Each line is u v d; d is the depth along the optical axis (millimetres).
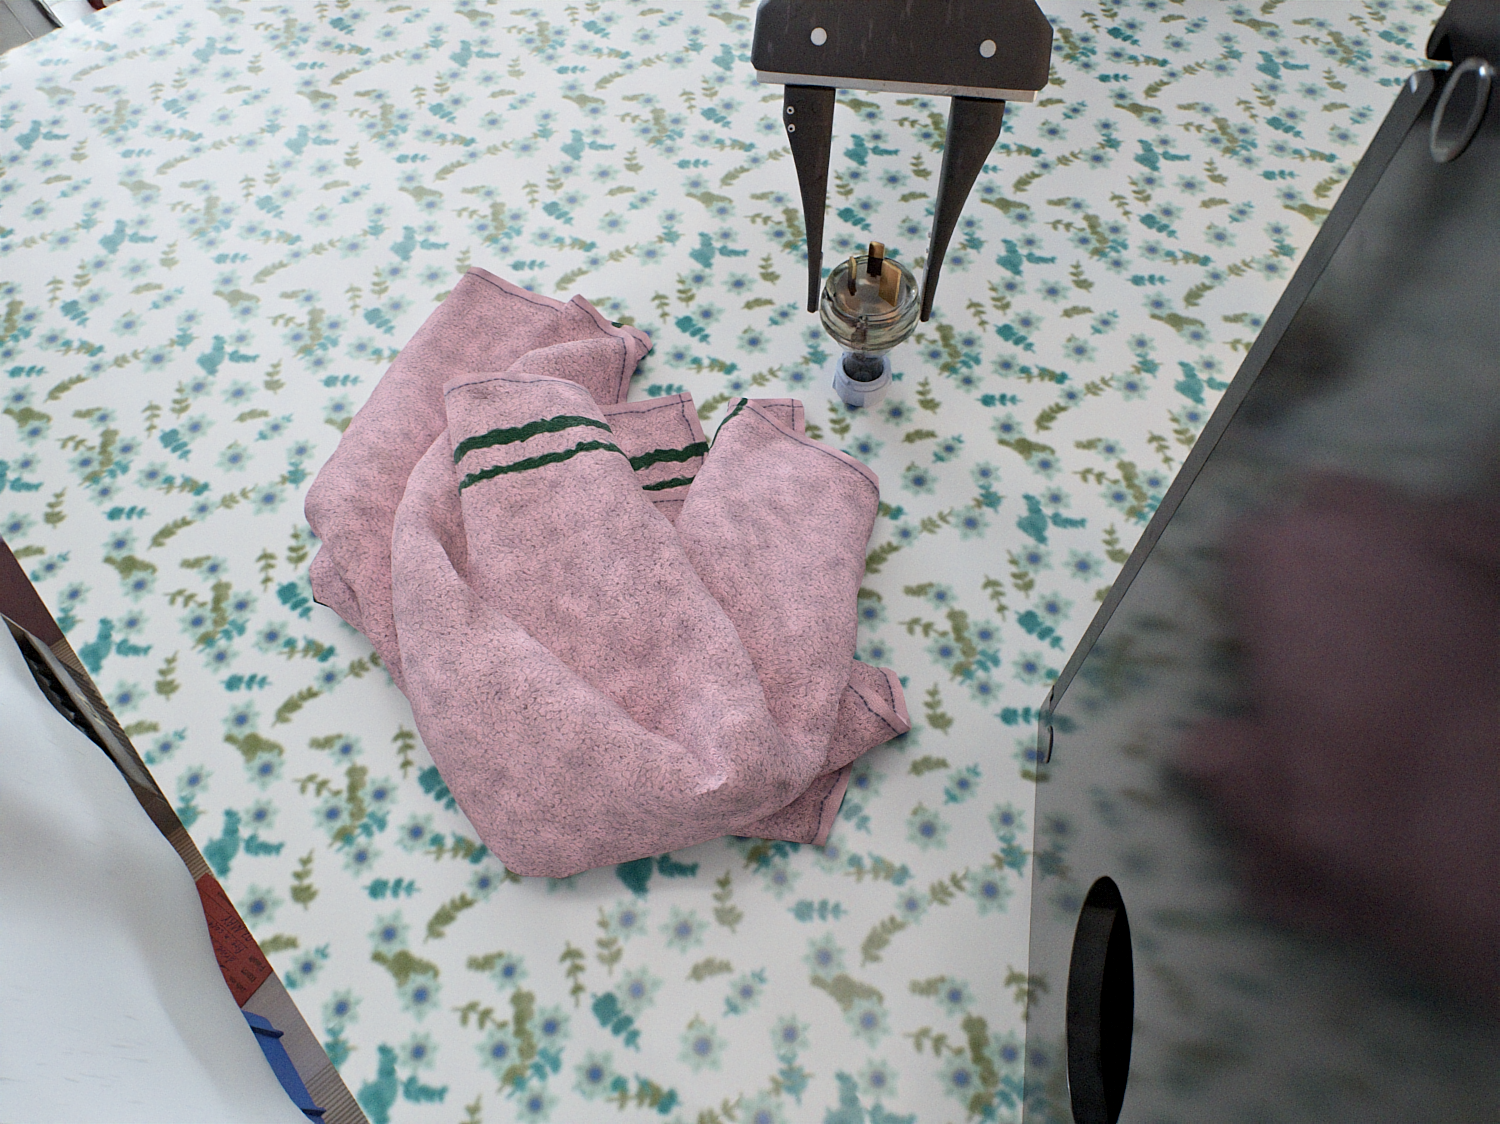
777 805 349
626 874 382
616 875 382
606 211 550
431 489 405
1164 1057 217
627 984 364
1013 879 378
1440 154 152
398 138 582
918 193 551
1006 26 372
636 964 367
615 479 391
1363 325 171
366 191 562
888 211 545
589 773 341
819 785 387
